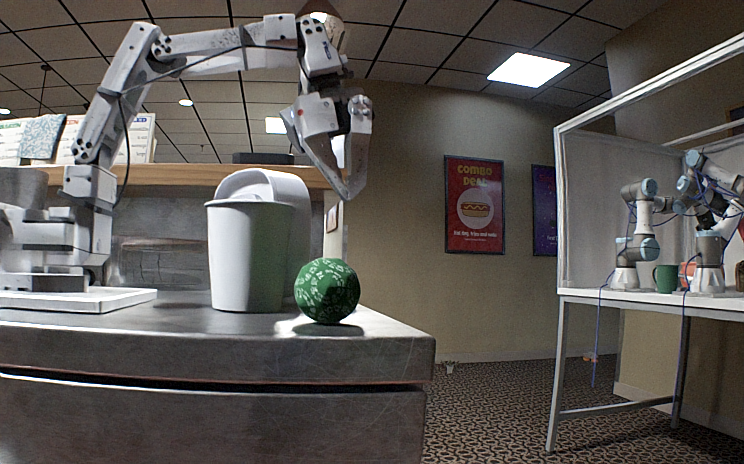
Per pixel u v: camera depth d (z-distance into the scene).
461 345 4.086
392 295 4.052
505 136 4.138
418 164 4.080
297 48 0.369
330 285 0.286
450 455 1.950
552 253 4.144
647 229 1.384
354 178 0.380
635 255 1.425
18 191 0.571
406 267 4.062
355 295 0.295
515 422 2.349
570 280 1.830
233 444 0.246
